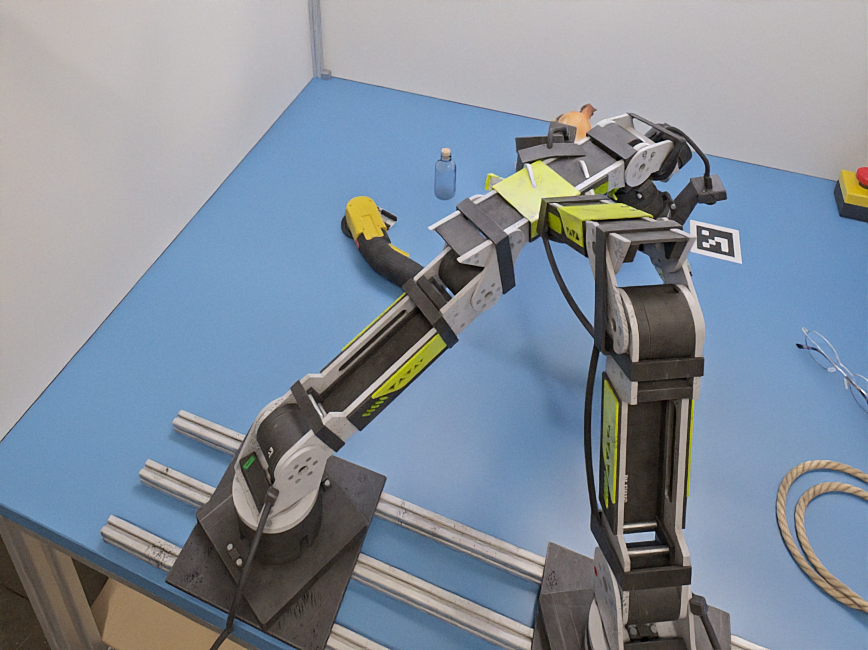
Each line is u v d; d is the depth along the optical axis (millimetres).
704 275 1168
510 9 1464
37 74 905
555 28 1445
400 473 898
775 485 880
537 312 1109
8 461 918
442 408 973
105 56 1018
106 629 1142
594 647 654
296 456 732
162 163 1187
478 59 1543
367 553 820
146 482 885
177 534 840
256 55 1432
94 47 995
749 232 1250
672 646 637
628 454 652
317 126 1539
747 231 1253
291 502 758
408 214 1301
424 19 1550
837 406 968
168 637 1132
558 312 1108
